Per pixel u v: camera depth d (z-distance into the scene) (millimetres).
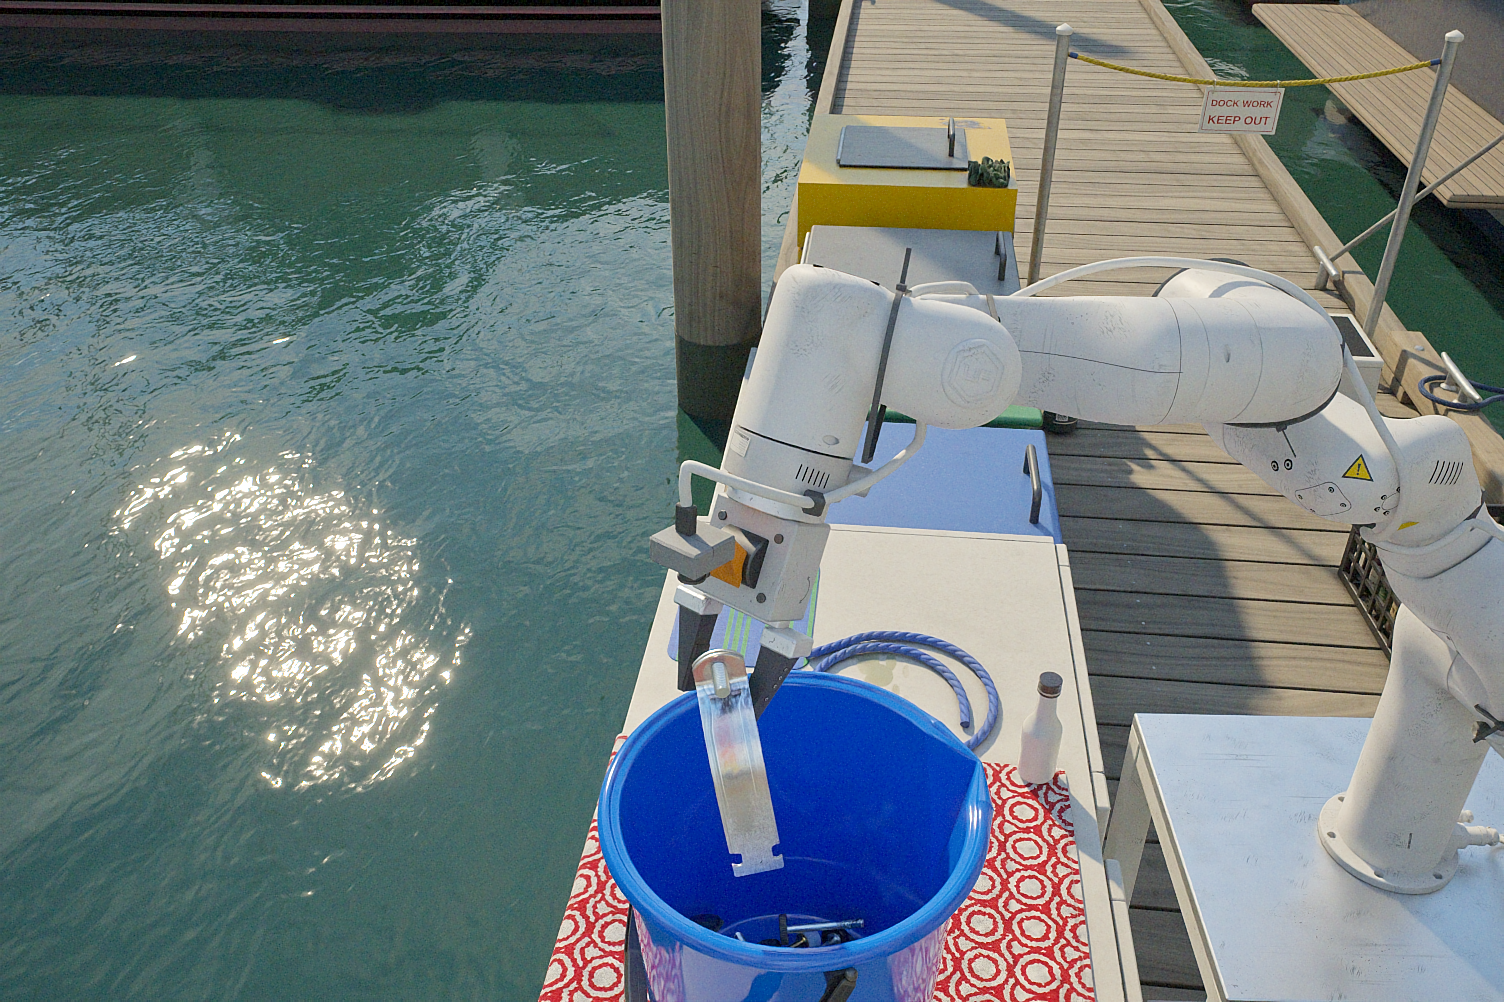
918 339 721
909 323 721
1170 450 3321
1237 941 1138
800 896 1090
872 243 2762
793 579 750
